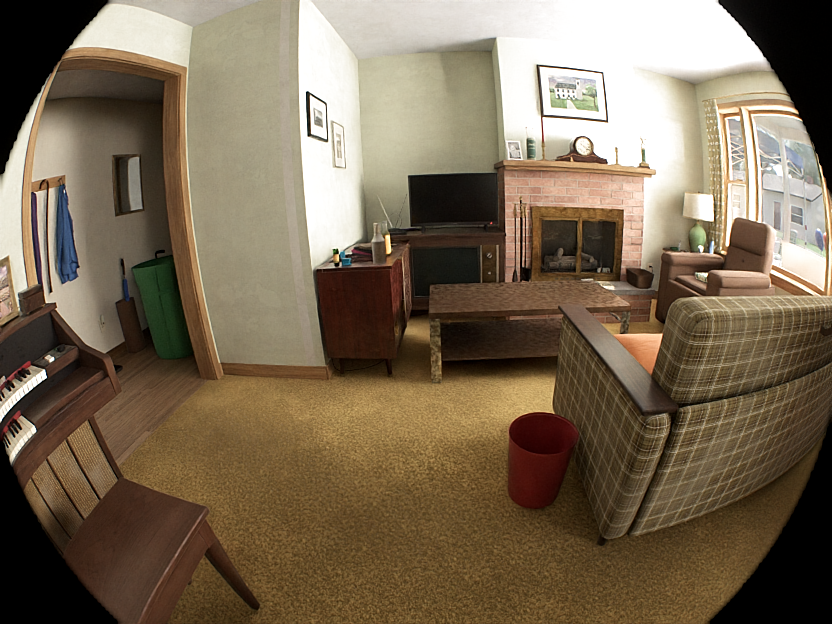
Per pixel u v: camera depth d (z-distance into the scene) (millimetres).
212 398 2025
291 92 1736
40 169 1494
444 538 1101
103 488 853
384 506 1263
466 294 2302
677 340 768
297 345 2211
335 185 2469
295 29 1606
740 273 1832
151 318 2445
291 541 1082
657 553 846
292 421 1819
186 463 1436
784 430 713
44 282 1747
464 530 1129
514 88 2606
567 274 3008
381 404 1964
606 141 2654
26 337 616
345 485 1376
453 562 998
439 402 1955
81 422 636
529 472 1123
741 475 775
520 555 992
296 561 997
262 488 1336
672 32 1628
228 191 1941
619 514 836
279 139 1827
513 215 2920
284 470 1453
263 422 1804
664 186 3024
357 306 2077
